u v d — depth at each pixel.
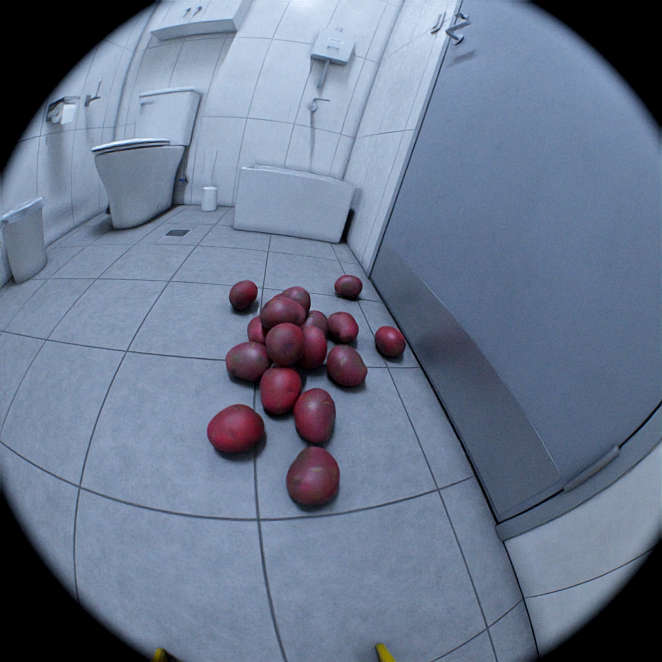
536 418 0.290
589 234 0.208
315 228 1.131
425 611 0.179
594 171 0.170
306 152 1.273
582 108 0.136
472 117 0.391
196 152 1.081
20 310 0.270
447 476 0.381
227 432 0.293
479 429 0.400
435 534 0.288
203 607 0.130
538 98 0.210
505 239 0.368
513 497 0.289
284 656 0.102
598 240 0.195
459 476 0.384
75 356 0.310
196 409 0.359
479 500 0.345
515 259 0.350
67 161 0.451
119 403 0.300
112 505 0.177
